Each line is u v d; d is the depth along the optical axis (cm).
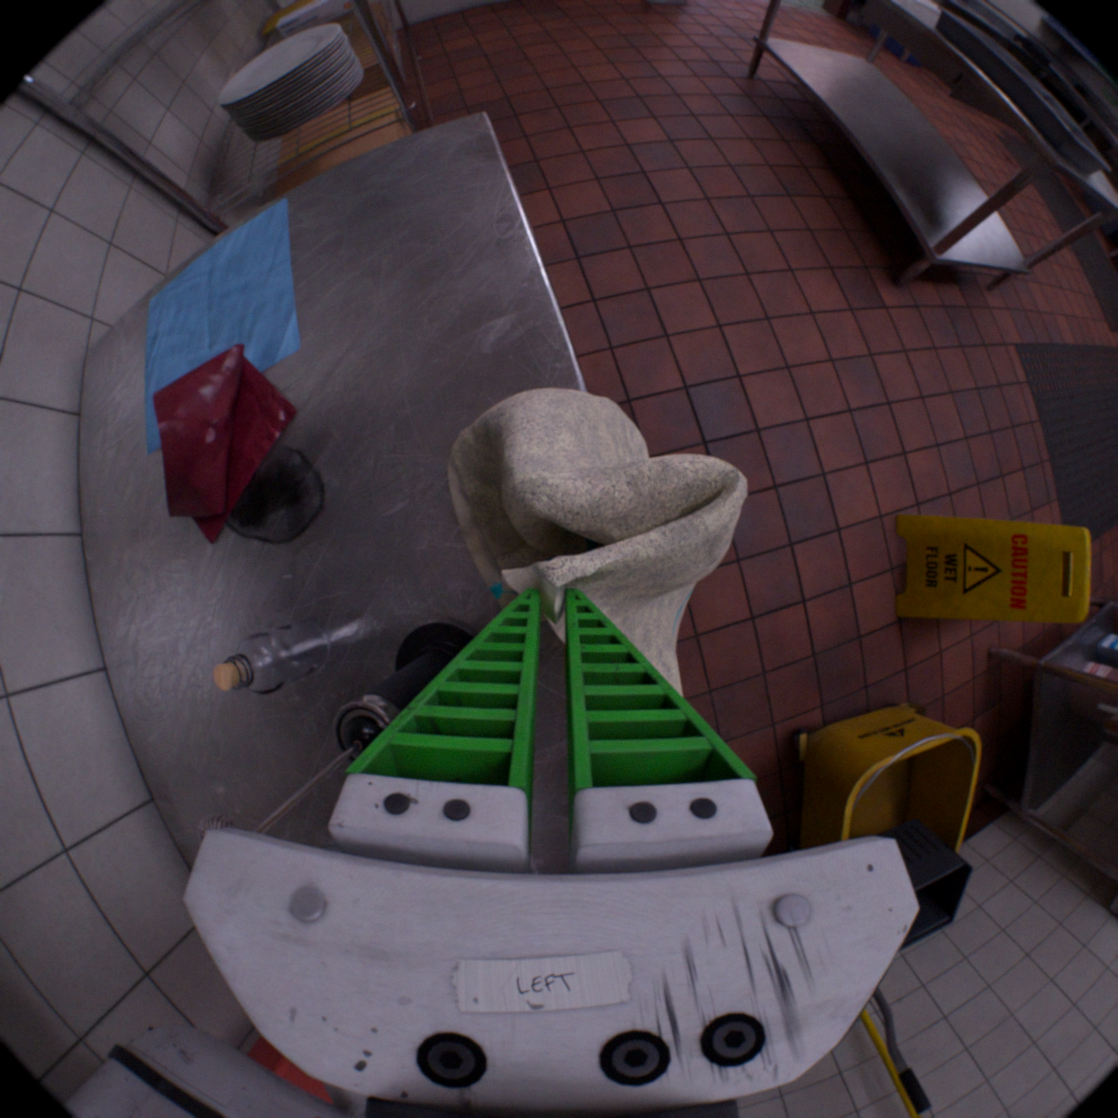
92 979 11.8
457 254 29.5
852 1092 41.3
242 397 30.1
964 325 111.4
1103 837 57.3
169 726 32.7
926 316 112.3
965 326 111.3
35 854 14.3
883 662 119.2
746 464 118.3
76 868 18.9
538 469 19.1
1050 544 66.0
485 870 7.0
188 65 26.3
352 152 67.6
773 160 111.2
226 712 32.1
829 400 116.1
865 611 118.8
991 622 116.7
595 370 118.6
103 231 28.5
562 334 29.6
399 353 30.1
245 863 5.2
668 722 9.7
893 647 118.9
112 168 24.0
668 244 115.5
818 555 118.7
